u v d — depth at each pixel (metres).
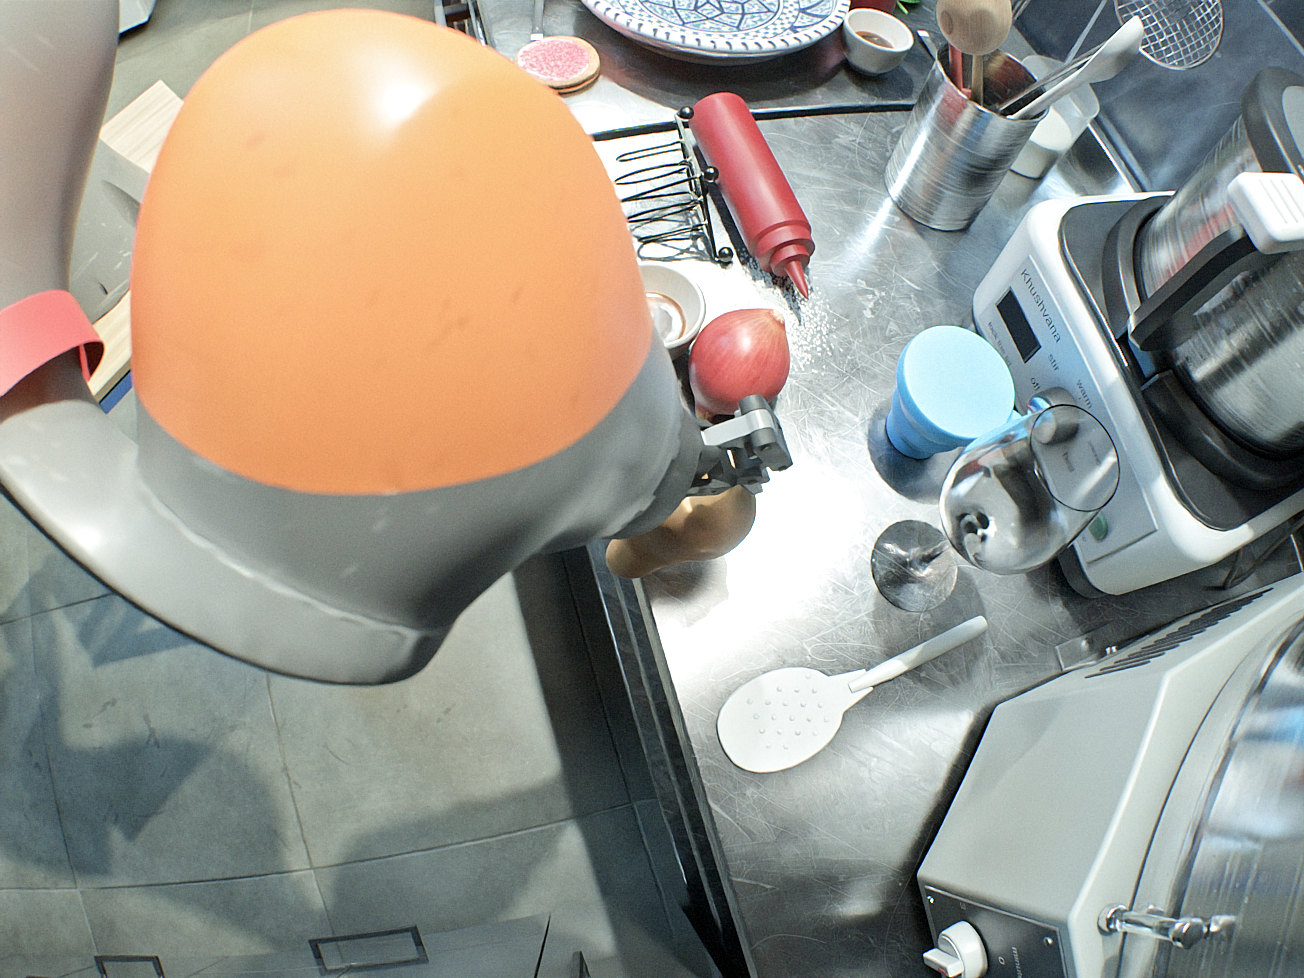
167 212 0.130
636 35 0.661
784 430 0.592
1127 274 0.432
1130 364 0.436
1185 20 0.492
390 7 1.894
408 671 0.192
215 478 0.146
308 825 1.242
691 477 0.346
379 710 1.323
